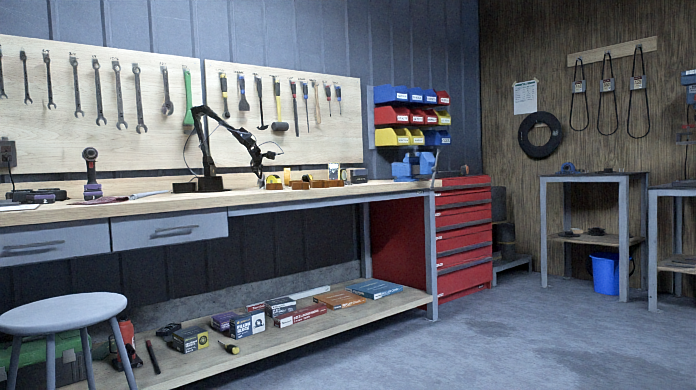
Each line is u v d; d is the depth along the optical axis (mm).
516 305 3120
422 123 3439
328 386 2071
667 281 3248
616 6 3378
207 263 2644
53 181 2133
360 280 3293
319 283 3160
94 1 2257
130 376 1385
